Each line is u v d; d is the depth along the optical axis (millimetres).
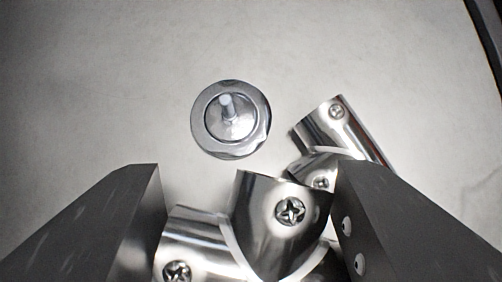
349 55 208
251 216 93
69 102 202
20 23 213
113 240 69
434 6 216
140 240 81
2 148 197
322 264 95
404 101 203
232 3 214
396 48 209
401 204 80
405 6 215
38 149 197
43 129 199
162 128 199
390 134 199
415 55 208
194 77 204
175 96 202
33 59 208
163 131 199
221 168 195
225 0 214
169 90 203
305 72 205
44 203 191
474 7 208
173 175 194
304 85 204
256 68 206
